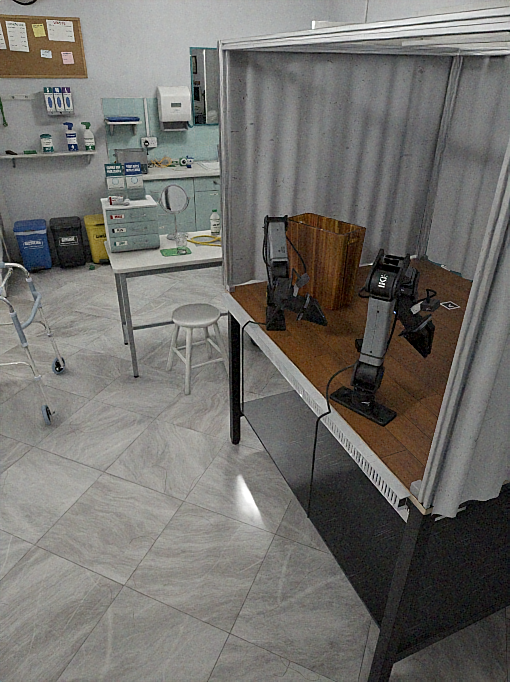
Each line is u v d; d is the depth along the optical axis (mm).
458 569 1679
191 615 1764
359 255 1920
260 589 1855
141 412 2792
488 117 2032
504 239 784
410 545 1183
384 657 1417
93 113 4529
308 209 2163
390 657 1428
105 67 4393
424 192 2377
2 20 3974
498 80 1958
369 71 1972
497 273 810
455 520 1861
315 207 2161
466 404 918
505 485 1204
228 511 2178
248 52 1758
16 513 2155
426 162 2292
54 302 4068
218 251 2969
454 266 2353
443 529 1825
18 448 2520
